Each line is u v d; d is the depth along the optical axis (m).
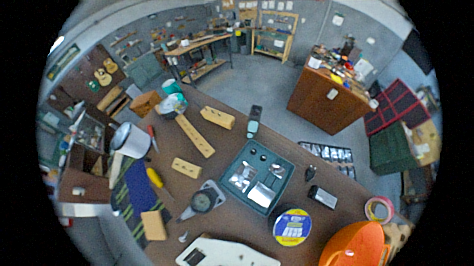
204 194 0.209
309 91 0.992
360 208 0.141
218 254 0.123
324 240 0.124
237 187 0.238
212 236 0.168
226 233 0.174
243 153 0.290
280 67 2.252
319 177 0.234
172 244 0.140
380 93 0.891
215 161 0.284
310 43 1.739
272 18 1.743
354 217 0.132
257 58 2.586
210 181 0.235
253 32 2.085
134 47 1.488
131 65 1.534
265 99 1.587
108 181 0.492
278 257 0.124
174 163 0.259
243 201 0.208
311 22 1.303
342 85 0.659
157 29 1.666
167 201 0.214
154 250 0.114
